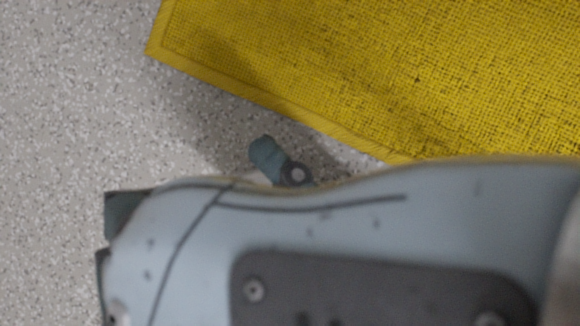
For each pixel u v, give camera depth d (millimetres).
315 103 291
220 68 303
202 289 68
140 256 75
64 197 338
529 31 262
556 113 262
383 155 284
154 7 311
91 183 332
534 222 50
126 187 326
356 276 55
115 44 319
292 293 60
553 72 261
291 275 61
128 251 77
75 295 343
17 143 343
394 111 281
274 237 66
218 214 72
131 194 113
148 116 318
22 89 338
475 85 270
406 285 52
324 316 56
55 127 335
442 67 273
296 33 291
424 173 61
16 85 339
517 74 265
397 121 281
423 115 278
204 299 68
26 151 342
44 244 345
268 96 297
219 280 67
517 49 264
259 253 64
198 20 303
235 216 71
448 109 274
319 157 295
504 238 50
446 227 54
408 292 51
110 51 321
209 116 309
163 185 85
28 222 347
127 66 319
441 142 276
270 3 293
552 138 264
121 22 317
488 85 269
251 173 276
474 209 54
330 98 289
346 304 55
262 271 63
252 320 62
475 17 266
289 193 73
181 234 73
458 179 58
